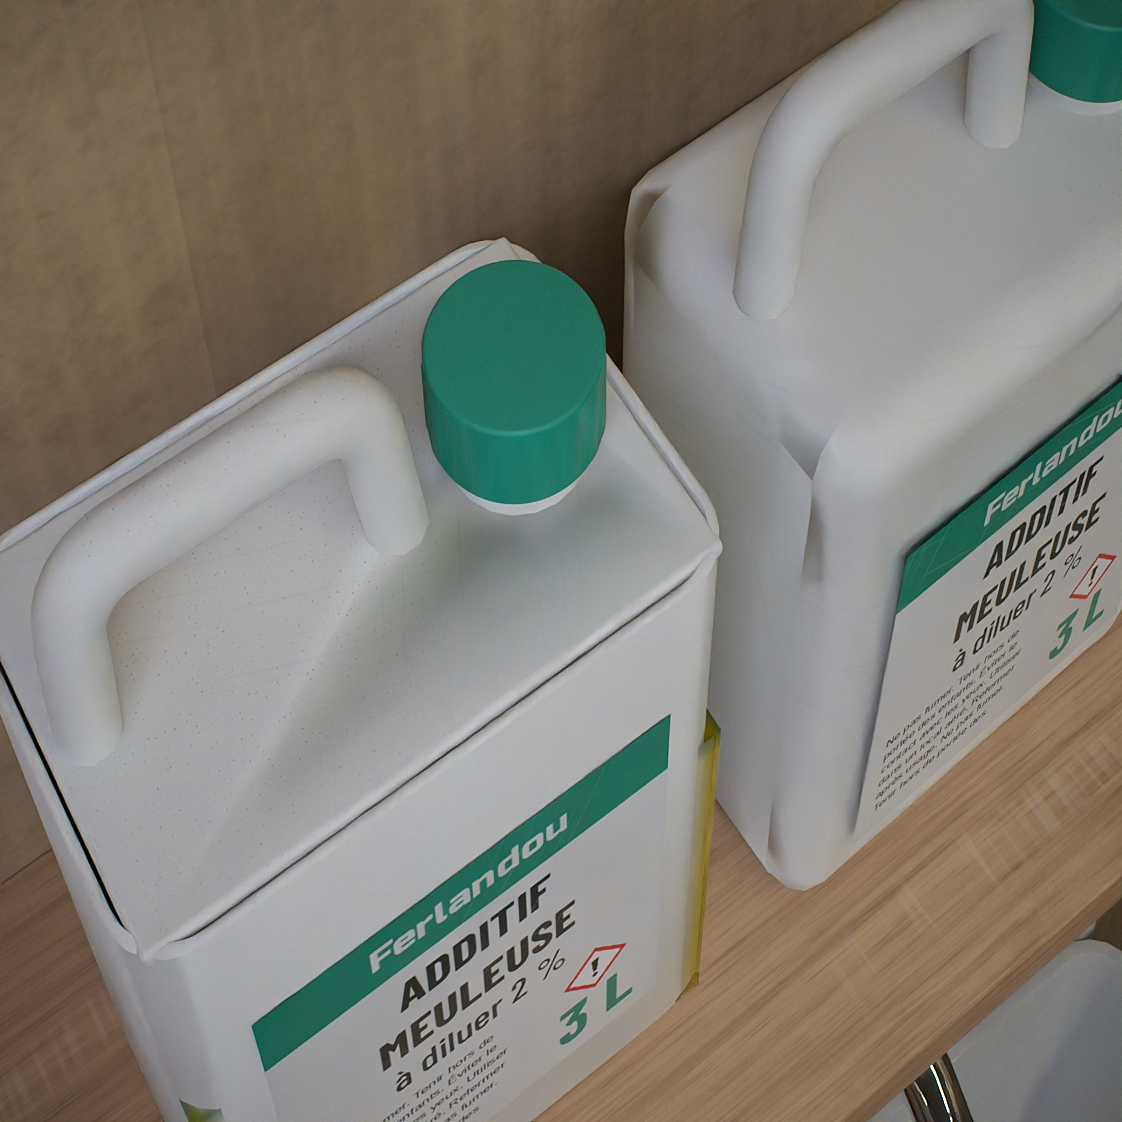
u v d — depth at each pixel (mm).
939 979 624
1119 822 651
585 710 457
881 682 558
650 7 587
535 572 457
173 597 454
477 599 453
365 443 425
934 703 587
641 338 544
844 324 493
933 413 486
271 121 519
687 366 525
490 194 593
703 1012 619
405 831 437
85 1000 622
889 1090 616
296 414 413
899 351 489
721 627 575
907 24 470
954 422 490
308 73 517
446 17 536
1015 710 658
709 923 634
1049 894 638
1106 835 648
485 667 444
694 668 481
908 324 493
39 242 493
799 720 561
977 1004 621
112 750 433
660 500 466
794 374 489
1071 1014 1178
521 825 470
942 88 535
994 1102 1204
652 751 492
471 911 481
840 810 598
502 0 546
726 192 516
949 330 492
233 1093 462
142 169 500
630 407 483
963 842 648
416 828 440
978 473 517
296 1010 455
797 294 498
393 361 488
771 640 550
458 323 454
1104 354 527
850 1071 609
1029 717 671
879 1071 609
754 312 495
